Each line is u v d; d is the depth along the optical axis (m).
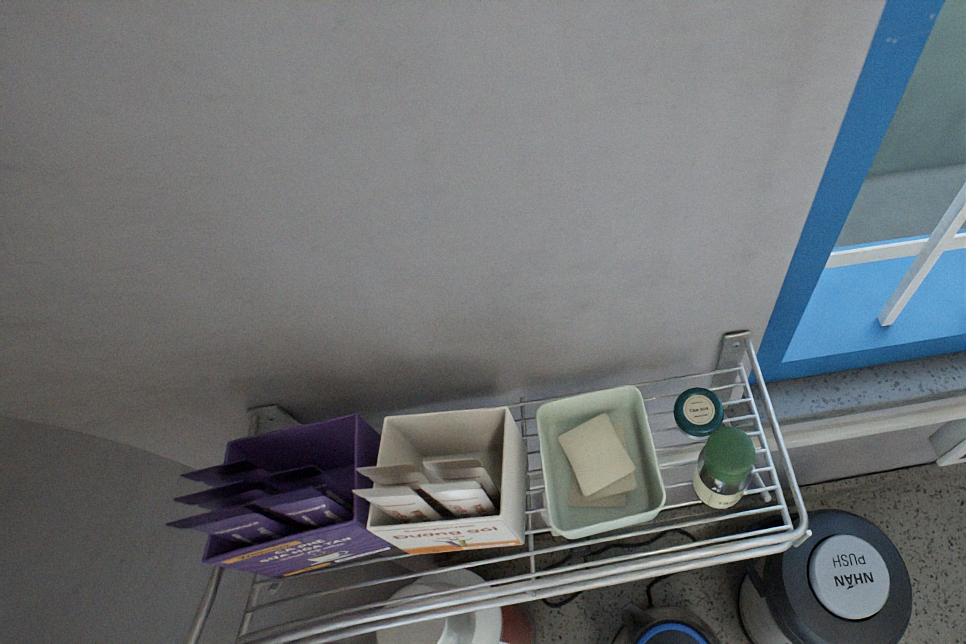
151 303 0.337
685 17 0.247
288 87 0.242
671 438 0.683
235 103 0.244
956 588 0.947
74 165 0.261
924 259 0.536
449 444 0.456
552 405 0.463
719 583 0.951
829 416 0.634
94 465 0.444
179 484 0.506
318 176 0.282
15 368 0.368
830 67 0.281
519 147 0.288
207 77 0.234
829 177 0.378
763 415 0.621
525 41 0.243
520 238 0.344
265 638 0.373
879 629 0.626
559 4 0.233
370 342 0.407
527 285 0.383
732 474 0.388
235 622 0.558
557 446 0.478
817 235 0.429
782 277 0.431
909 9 0.286
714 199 0.345
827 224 0.420
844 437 0.748
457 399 0.503
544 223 0.336
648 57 0.259
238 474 0.358
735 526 0.999
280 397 0.448
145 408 0.427
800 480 0.957
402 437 0.432
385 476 0.357
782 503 0.459
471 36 0.238
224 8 0.215
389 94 0.253
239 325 0.366
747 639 0.903
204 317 0.354
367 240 0.324
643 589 0.946
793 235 0.389
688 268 0.400
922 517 1.007
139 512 0.471
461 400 0.505
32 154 0.256
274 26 0.222
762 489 0.463
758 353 0.579
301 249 0.321
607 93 0.271
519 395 0.518
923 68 2.163
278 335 0.382
